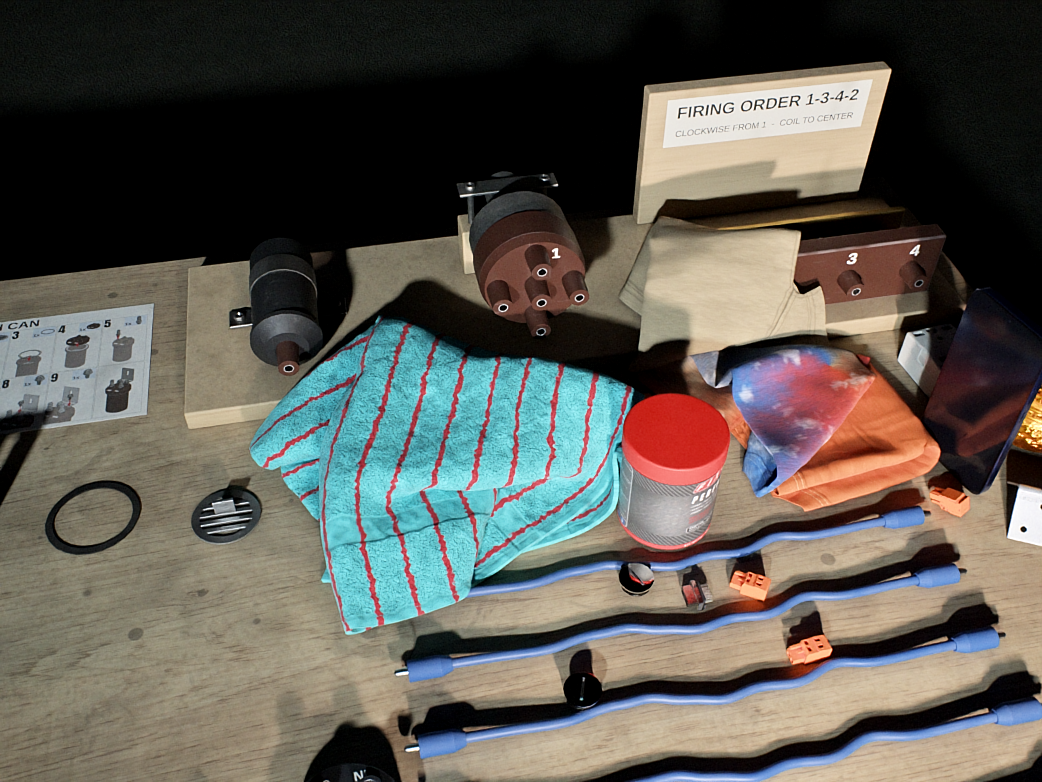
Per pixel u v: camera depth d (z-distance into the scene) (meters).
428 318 0.945
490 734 0.672
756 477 0.831
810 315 0.923
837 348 0.914
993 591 0.763
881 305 0.961
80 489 0.825
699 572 0.773
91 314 0.975
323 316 0.945
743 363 0.875
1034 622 0.744
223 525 0.802
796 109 0.989
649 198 1.028
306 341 0.869
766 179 1.041
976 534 0.799
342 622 0.720
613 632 0.730
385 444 0.781
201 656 0.722
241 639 0.731
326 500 0.751
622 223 1.050
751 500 0.822
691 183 1.025
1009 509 0.817
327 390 0.838
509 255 0.850
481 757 0.671
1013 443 0.848
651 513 0.759
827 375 0.887
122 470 0.841
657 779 0.654
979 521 0.808
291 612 0.747
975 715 0.683
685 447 0.733
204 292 0.970
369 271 0.993
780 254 0.901
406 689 0.705
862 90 0.989
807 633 0.737
